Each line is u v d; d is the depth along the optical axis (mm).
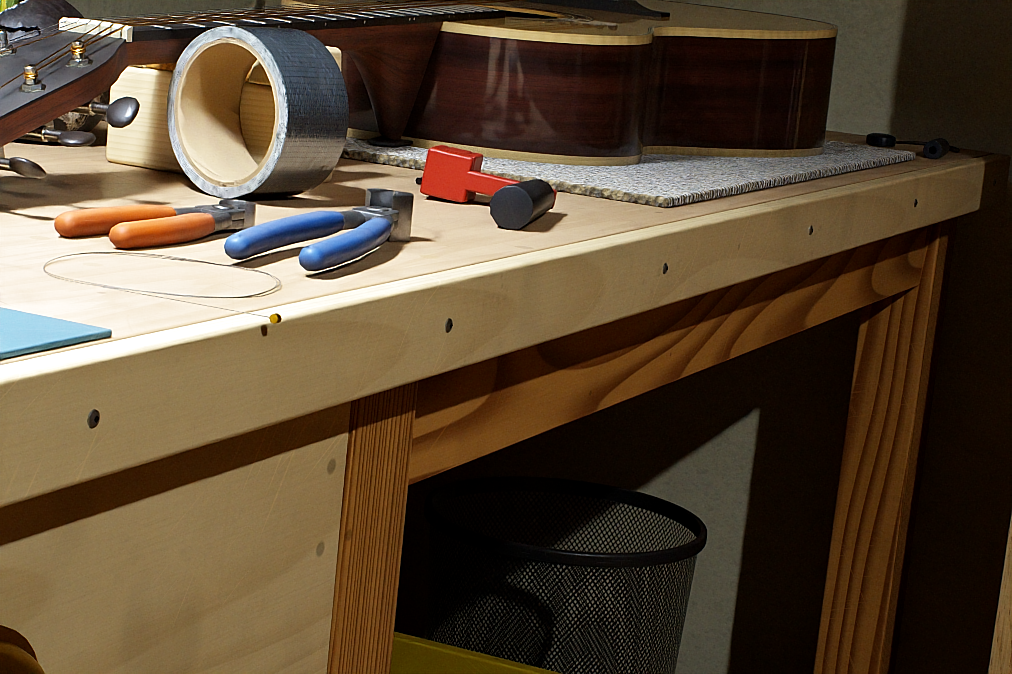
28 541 821
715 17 1794
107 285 908
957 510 2235
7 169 1073
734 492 2336
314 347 921
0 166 1074
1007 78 2161
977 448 2219
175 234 1038
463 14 1536
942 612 2255
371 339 966
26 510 816
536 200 1224
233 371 865
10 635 817
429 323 1016
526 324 1117
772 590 2331
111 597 878
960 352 2214
